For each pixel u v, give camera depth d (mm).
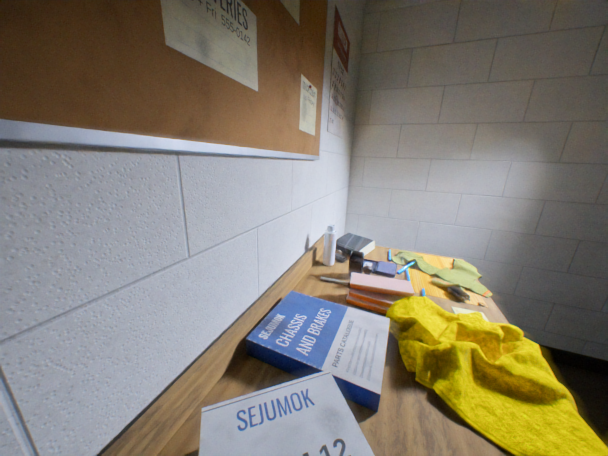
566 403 416
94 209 241
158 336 335
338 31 921
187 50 293
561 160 1209
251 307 548
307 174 824
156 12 253
